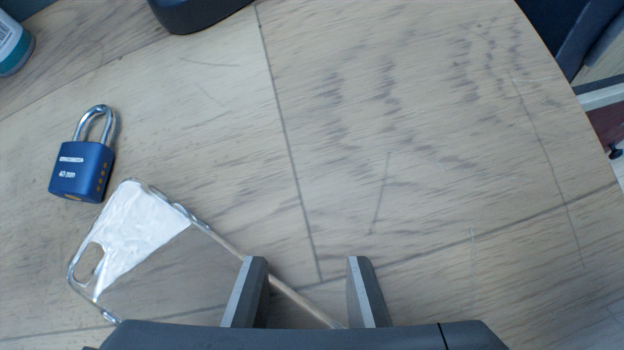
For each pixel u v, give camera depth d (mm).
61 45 260
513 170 164
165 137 204
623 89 324
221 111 203
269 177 184
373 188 173
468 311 147
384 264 160
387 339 78
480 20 196
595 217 147
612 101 343
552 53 248
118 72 231
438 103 182
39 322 178
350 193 174
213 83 211
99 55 242
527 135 168
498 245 154
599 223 146
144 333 78
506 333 140
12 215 209
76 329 173
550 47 248
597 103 337
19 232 203
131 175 199
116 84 227
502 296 146
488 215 159
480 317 145
